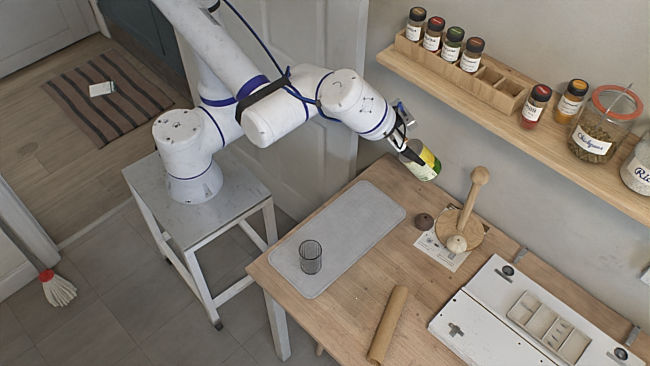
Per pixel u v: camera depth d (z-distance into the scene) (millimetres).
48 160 2764
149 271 2360
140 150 2810
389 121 1159
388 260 1551
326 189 2098
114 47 3355
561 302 1412
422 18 1204
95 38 3413
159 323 2208
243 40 1858
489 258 1556
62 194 2626
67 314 2231
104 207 2578
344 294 1482
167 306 2256
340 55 1522
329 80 1110
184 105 3026
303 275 1515
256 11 1692
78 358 2114
